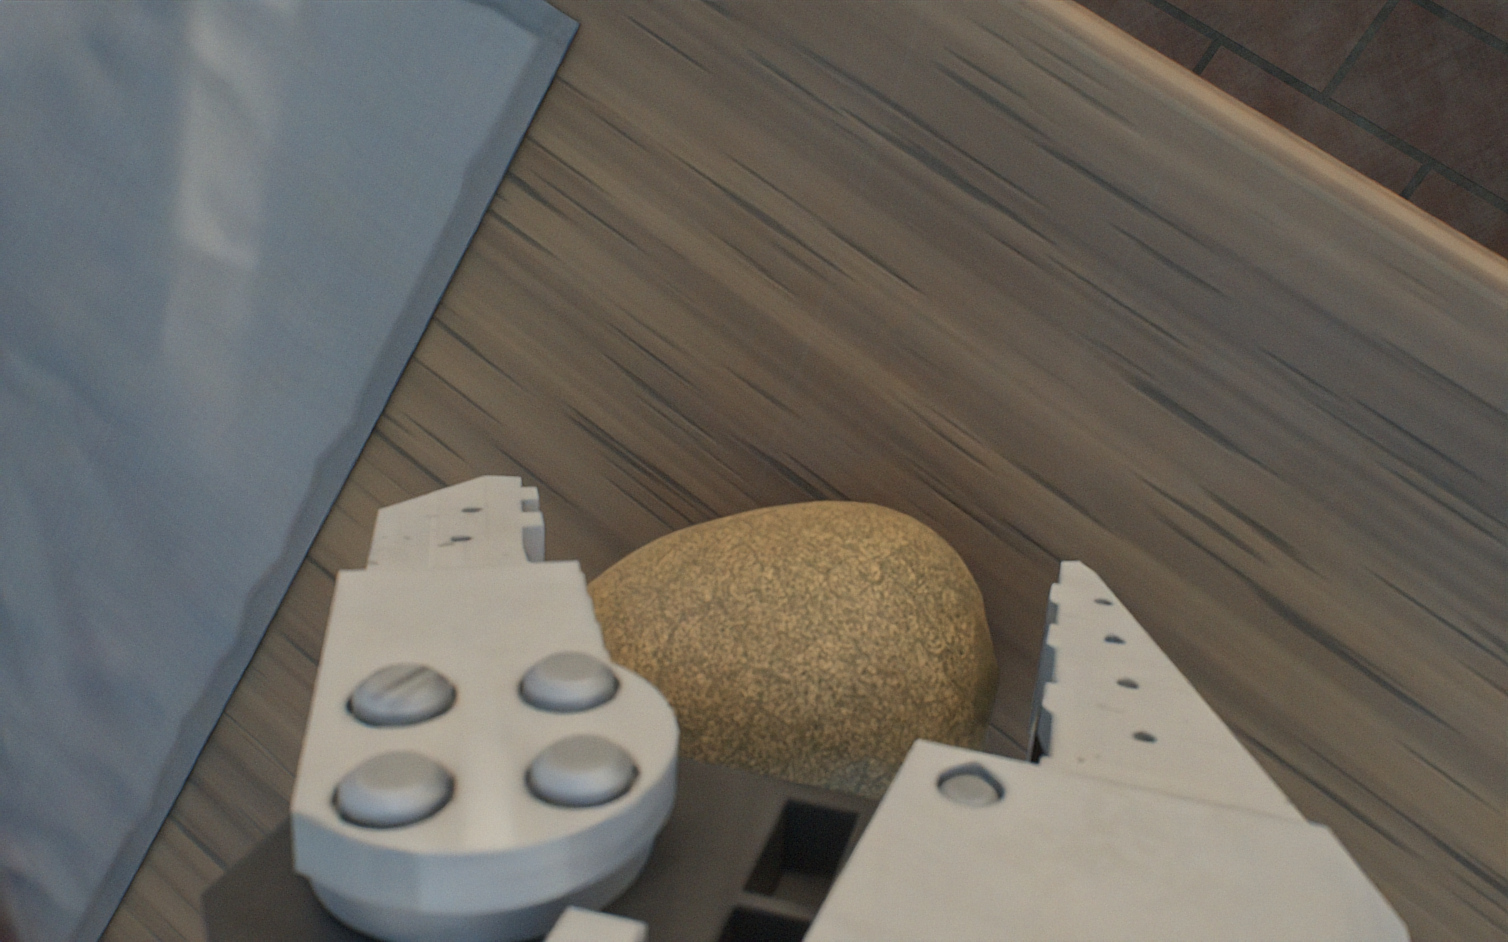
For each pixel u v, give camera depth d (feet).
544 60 0.550
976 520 0.511
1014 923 0.227
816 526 0.420
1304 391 0.468
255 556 0.622
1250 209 0.469
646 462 0.555
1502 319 0.447
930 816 0.255
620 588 0.420
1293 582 0.476
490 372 0.576
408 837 0.217
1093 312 0.490
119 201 0.629
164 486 0.636
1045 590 0.505
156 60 0.614
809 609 0.389
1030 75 0.489
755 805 0.274
